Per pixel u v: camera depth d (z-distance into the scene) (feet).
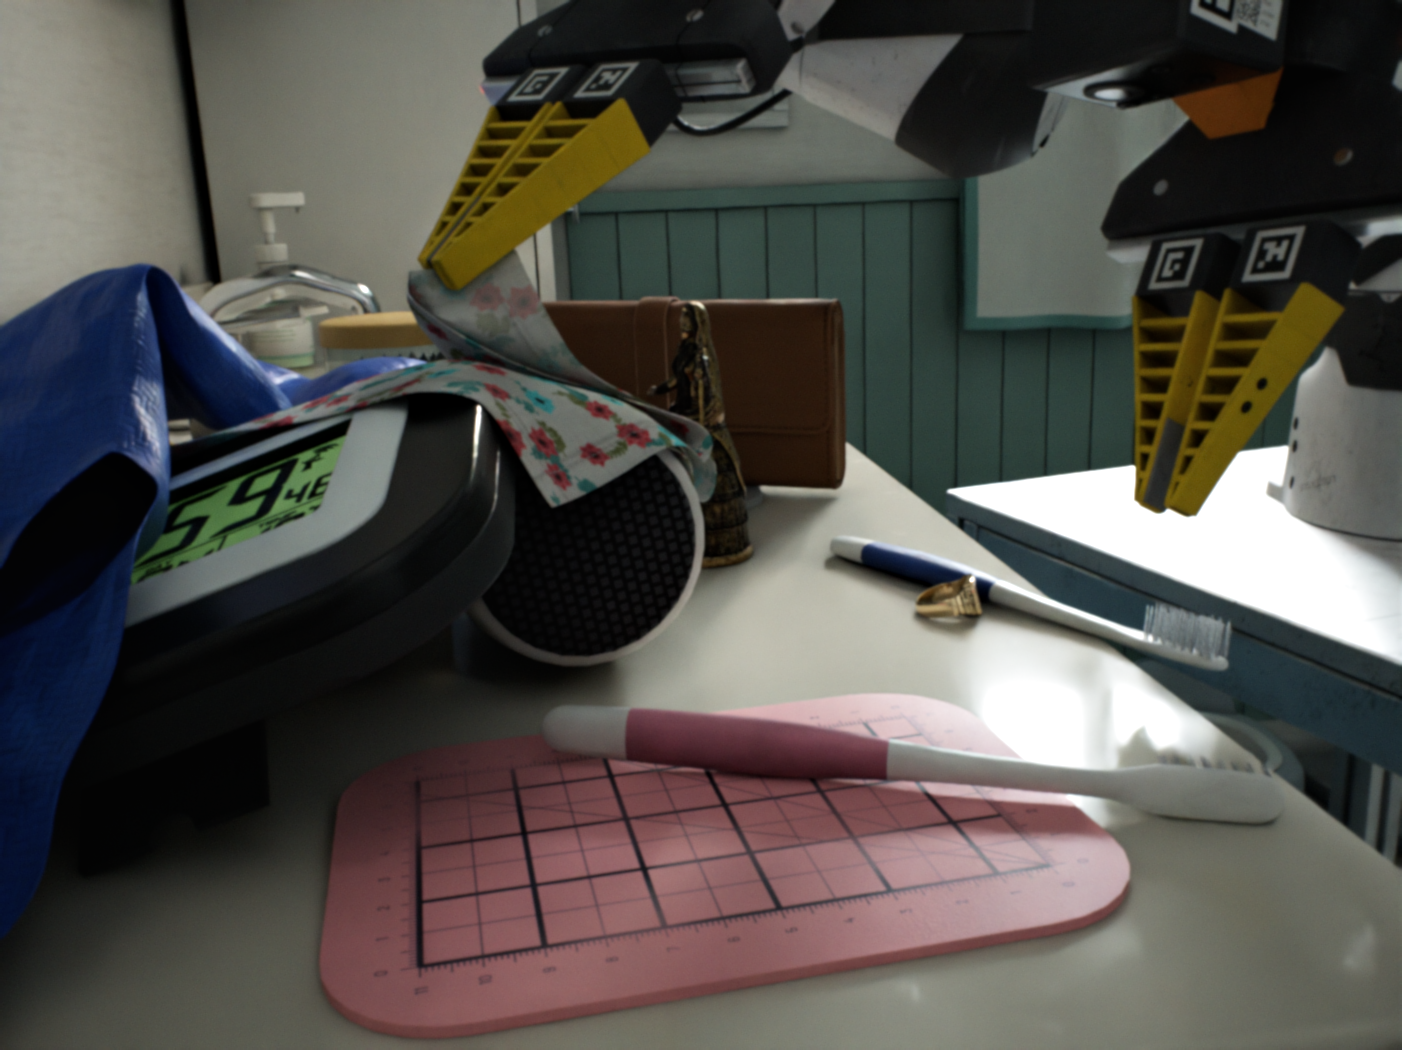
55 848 1.046
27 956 0.893
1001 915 0.879
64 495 1.274
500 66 1.573
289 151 4.448
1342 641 1.908
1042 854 0.957
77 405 1.110
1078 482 2.982
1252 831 0.997
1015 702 1.265
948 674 1.346
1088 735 1.183
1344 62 1.360
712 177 6.072
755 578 1.713
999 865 0.944
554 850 0.992
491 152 1.438
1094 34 1.307
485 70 1.595
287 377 1.815
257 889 0.970
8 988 0.856
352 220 4.531
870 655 1.410
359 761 1.190
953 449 6.545
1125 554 2.388
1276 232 1.367
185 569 1.002
